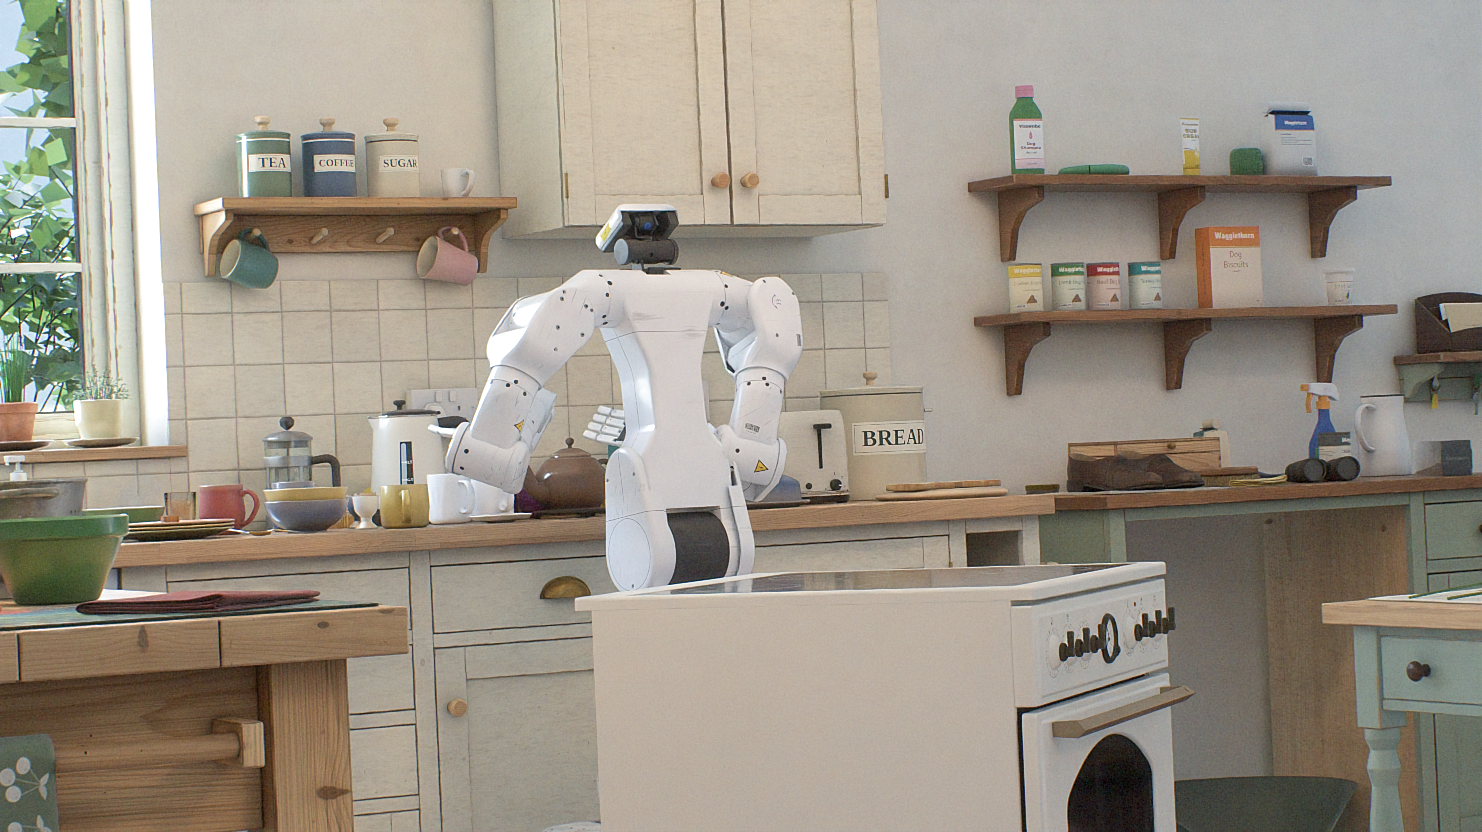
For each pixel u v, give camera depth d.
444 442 6.443
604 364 6.622
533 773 5.896
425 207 6.264
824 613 3.836
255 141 6.144
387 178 6.273
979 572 4.207
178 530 5.581
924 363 7.009
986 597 3.757
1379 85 7.656
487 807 5.849
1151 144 7.324
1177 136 7.361
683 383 5.568
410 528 5.780
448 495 5.991
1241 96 7.454
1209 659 7.356
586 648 5.948
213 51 6.243
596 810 5.956
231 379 6.230
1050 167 7.187
